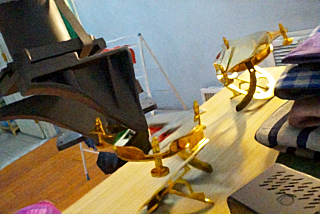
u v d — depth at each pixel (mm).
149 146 270
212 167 369
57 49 276
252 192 193
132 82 306
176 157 420
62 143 597
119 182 412
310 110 271
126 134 309
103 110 285
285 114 317
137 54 2304
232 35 1703
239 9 1602
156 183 379
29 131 4293
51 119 331
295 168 275
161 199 346
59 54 277
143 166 429
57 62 252
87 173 2544
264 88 505
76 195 2383
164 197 348
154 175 259
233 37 1704
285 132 286
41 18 283
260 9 1527
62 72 261
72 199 2347
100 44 304
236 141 403
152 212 330
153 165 422
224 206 300
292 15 1436
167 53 2096
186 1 1798
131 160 292
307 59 294
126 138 298
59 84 251
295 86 282
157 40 2101
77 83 266
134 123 307
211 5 1701
